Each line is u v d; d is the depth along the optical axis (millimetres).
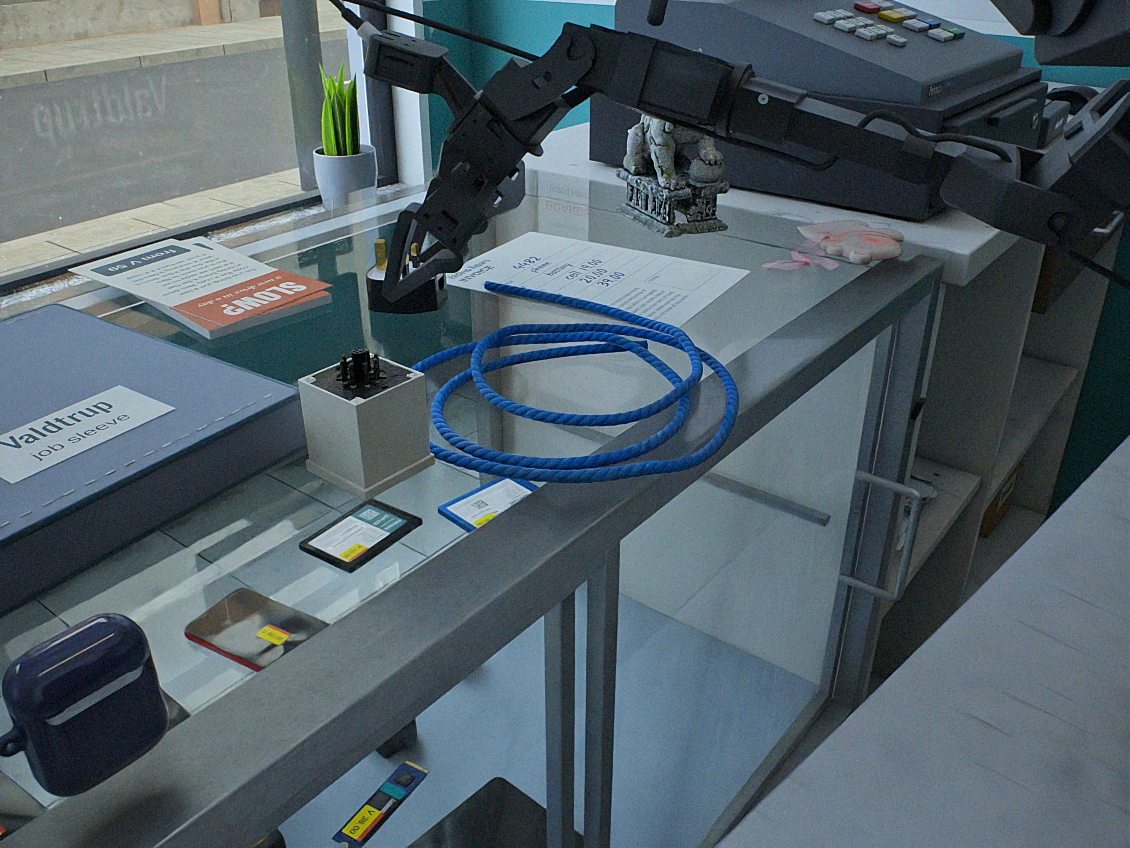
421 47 632
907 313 855
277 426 506
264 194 4668
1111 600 626
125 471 442
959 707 544
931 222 904
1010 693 553
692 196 902
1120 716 534
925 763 508
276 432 506
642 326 672
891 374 886
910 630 1496
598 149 1092
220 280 747
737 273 774
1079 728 527
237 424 483
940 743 520
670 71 567
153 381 526
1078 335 1807
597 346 634
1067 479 1942
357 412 461
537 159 1130
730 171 1000
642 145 884
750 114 579
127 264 784
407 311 701
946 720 535
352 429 468
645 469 498
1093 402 1853
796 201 967
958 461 1342
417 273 668
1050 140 1210
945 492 1293
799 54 917
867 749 518
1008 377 1253
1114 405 1830
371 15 2327
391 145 2495
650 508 525
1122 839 461
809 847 463
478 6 2421
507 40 2406
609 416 547
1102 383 1830
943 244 845
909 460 939
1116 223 1264
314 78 4450
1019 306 1211
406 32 2338
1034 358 1870
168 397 509
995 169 522
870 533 964
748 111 578
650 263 796
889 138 556
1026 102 993
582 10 2239
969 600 629
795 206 951
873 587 943
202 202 4552
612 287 746
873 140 560
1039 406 1689
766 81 602
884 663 1550
